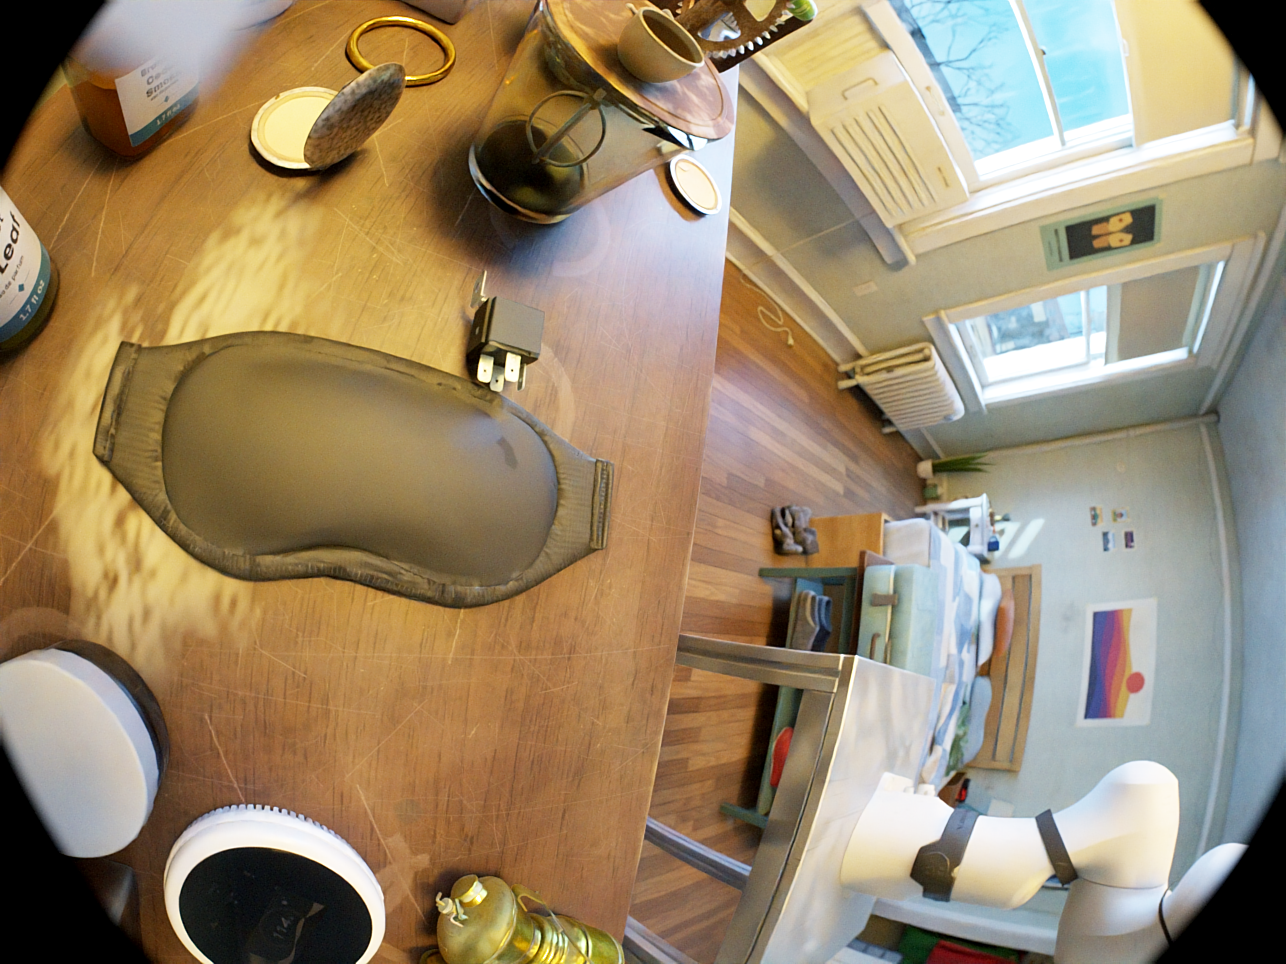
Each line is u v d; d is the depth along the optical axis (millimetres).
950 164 1021
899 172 1124
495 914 122
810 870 318
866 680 407
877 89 893
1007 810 1863
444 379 188
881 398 2472
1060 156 962
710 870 645
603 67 130
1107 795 218
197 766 89
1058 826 239
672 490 282
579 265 256
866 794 406
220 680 108
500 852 168
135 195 88
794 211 1587
